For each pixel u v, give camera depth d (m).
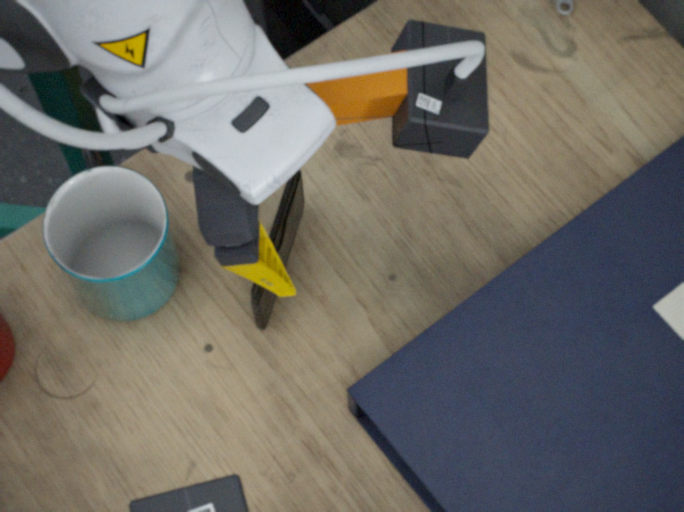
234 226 0.815
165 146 0.765
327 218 1.012
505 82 1.050
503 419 0.905
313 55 1.063
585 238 0.951
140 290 0.940
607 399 0.908
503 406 0.908
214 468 0.944
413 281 0.992
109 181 0.951
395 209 1.013
